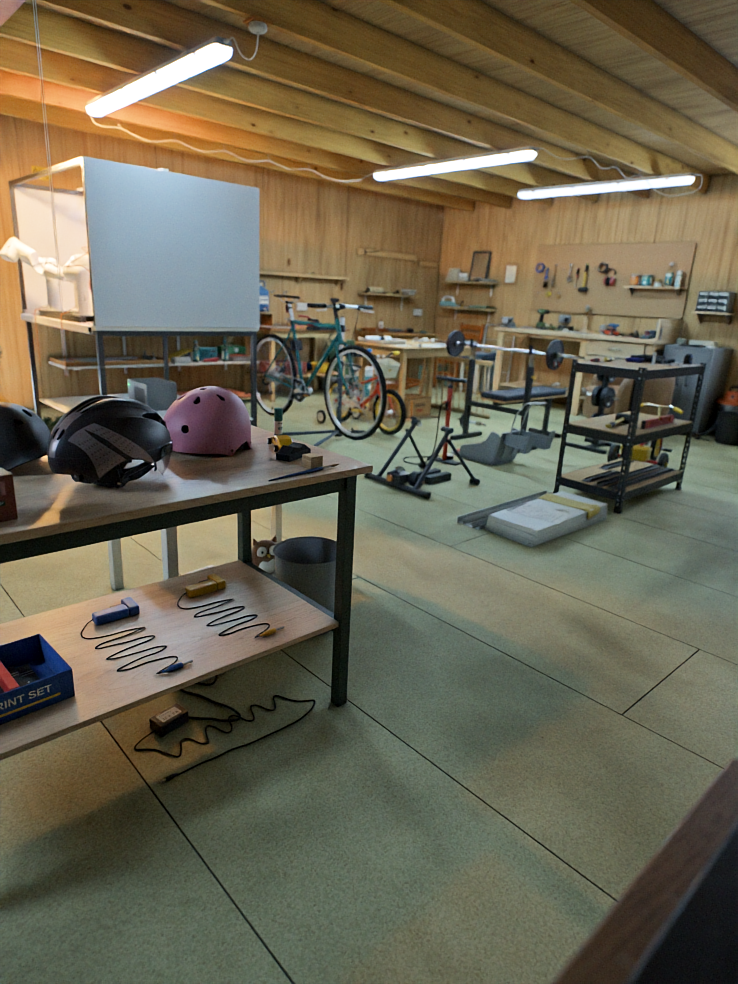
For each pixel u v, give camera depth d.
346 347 4.541
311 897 1.260
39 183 5.449
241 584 1.964
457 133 4.648
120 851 1.339
